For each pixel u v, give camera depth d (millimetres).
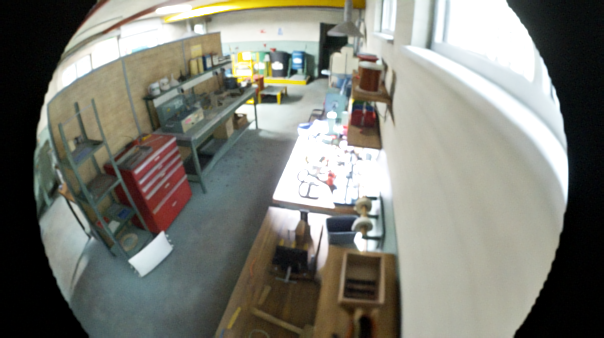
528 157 168
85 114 1568
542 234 150
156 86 2336
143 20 4279
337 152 2242
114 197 2119
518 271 181
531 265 156
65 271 1650
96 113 1401
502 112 221
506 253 221
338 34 3412
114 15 2230
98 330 1258
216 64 3530
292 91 6760
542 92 204
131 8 2350
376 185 1421
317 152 2288
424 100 658
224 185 3199
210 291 1937
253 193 3077
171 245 2266
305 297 1122
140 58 2136
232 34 7506
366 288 662
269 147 4050
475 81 336
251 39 7528
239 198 2992
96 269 1879
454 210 409
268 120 4992
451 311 321
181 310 1740
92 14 961
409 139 805
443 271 400
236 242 2424
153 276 1981
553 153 132
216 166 3572
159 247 2061
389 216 967
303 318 1027
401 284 638
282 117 5127
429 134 602
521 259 183
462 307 291
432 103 587
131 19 3095
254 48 7715
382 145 1373
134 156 2042
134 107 2251
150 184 2070
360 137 1468
